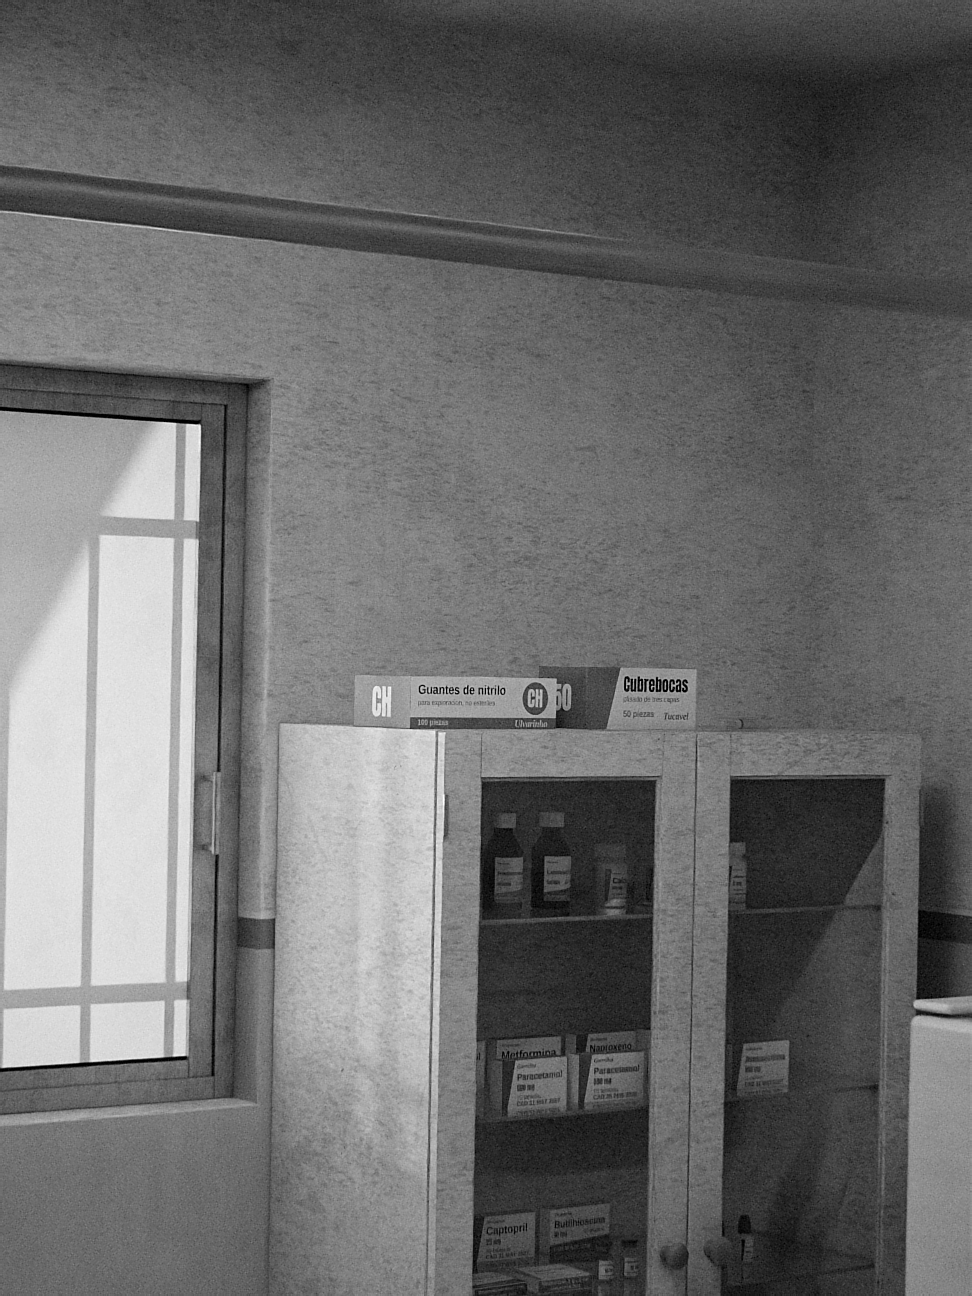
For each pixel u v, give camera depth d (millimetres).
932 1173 3412
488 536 4226
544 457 4281
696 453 4441
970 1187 3363
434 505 4173
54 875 3920
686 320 4428
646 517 4388
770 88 4520
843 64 4361
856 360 4499
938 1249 3401
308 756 3965
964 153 4323
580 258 1835
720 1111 3975
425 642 4165
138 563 3989
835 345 4537
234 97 3984
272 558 4023
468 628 4207
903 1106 4164
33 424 3899
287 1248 3984
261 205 1705
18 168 1622
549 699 3950
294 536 4043
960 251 4326
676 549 4420
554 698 3955
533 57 4266
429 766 3740
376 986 3826
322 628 4069
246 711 4058
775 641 4531
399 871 3789
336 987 3900
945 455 4343
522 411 4258
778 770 4030
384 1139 3804
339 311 4082
